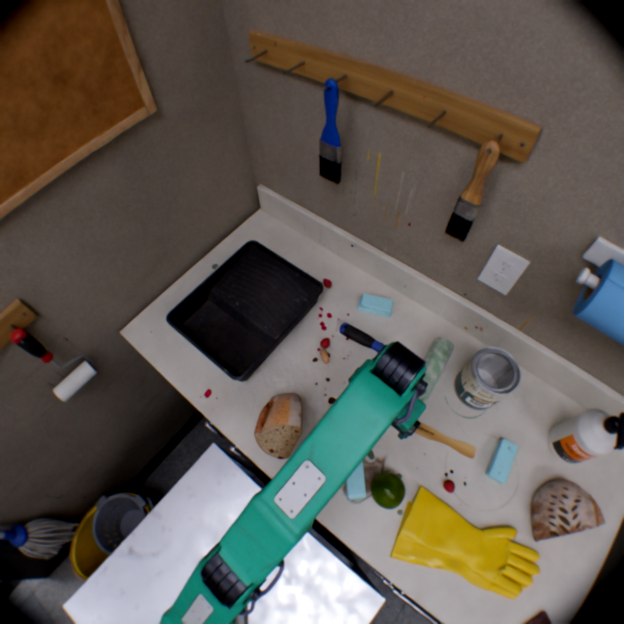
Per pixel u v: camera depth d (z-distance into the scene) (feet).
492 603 2.056
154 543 2.876
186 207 3.178
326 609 2.582
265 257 3.378
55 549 3.656
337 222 3.293
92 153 2.249
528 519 2.299
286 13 2.096
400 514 2.388
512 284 2.423
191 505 3.028
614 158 1.486
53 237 2.335
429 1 1.554
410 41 1.761
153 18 2.050
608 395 2.389
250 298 3.220
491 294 2.645
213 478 3.138
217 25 2.420
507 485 2.427
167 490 5.218
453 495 2.426
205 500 3.045
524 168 1.839
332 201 3.131
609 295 1.587
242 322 3.183
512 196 2.002
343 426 1.391
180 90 2.502
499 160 1.907
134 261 3.032
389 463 2.567
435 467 2.531
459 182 2.181
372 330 3.120
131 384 3.876
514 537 2.215
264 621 2.556
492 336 2.857
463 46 1.610
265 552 1.342
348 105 2.320
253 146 3.324
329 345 3.069
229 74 2.753
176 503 3.040
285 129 2.880
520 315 2.585
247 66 2.641
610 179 1.562
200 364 3.044
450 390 2.813
